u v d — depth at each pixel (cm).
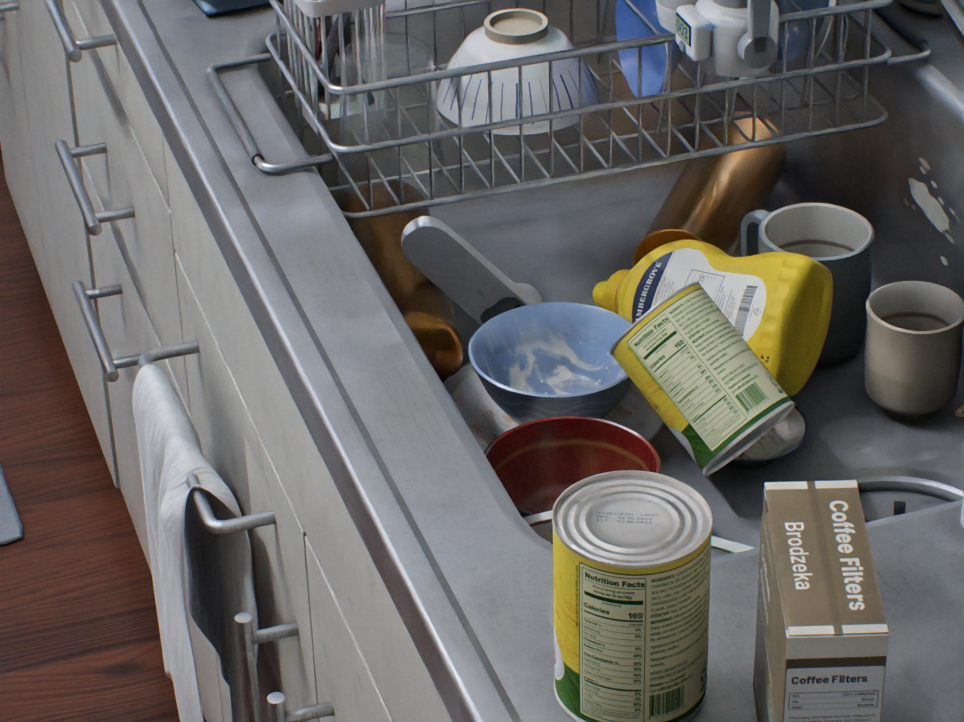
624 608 117.0
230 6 191.4
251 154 170.7
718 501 168.8
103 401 268.3
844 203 195.6
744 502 168.6
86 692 257.3
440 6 187.9
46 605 269.6
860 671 109.1
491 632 128.2
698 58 159.1
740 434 162.4
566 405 168.3
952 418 176.3
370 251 185.1
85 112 240.5
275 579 184.6
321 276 158.4
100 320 260.4
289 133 175.0
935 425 175.6
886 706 122.4
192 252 193.0
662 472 171.8
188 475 183.6
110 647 263.4
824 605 109.7
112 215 219.6
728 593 130.4
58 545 278.7
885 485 170.7
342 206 193.8
